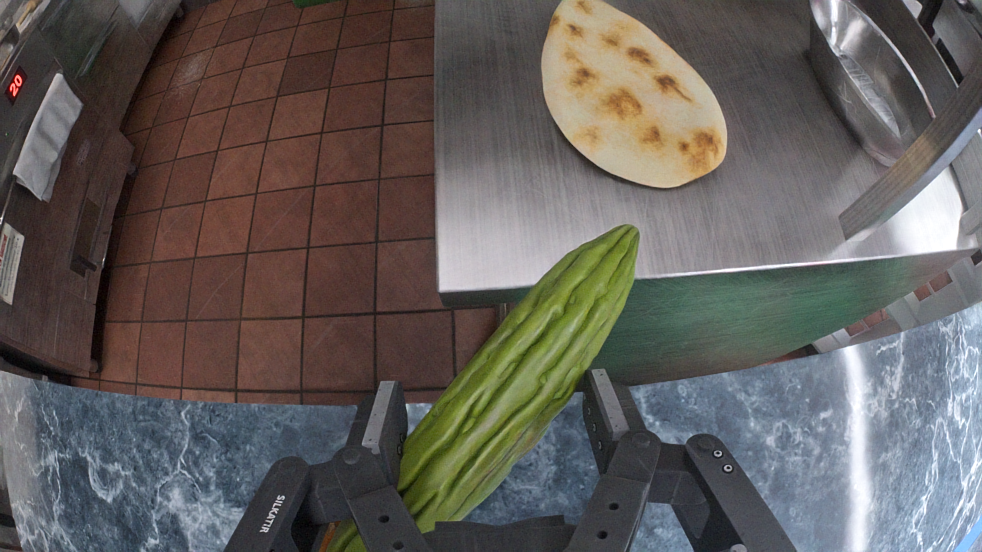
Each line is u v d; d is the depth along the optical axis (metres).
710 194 0.331
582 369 0.162
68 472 0.245
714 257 0.313
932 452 0.230
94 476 0.248
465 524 0.103
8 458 0.238
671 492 0.118
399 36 1.617
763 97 0.368
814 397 0.263
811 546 0.223
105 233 1.206
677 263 0.312
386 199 1.362
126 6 1.291
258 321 1.239
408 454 0.150
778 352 0.825
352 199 1.365
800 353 1.160
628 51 0.376
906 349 0.268
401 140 1.436
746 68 0.381
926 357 0.263
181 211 1.380
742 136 0.351
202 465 0.258
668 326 0.473
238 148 1.459
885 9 0.400
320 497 0.117
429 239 1.314
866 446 0.245
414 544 0.089
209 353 1.205
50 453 0.249
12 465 0.236
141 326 1.238
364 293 1.262
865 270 0.336
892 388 0.258
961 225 0.319
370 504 0.101
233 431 0.267
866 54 0.376
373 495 0.104
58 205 0.965
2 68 0.566
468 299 0.325
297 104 1.514
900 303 0.787
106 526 0.232
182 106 1.561
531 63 0.379
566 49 0.374
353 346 1.210
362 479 0.115
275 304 1.256
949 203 0.329
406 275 1.277
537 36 0.392
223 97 1.556
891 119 0.362
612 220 0.324
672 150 0.332
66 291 1.005
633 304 0.381
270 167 1.422
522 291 0.316
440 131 0.354
